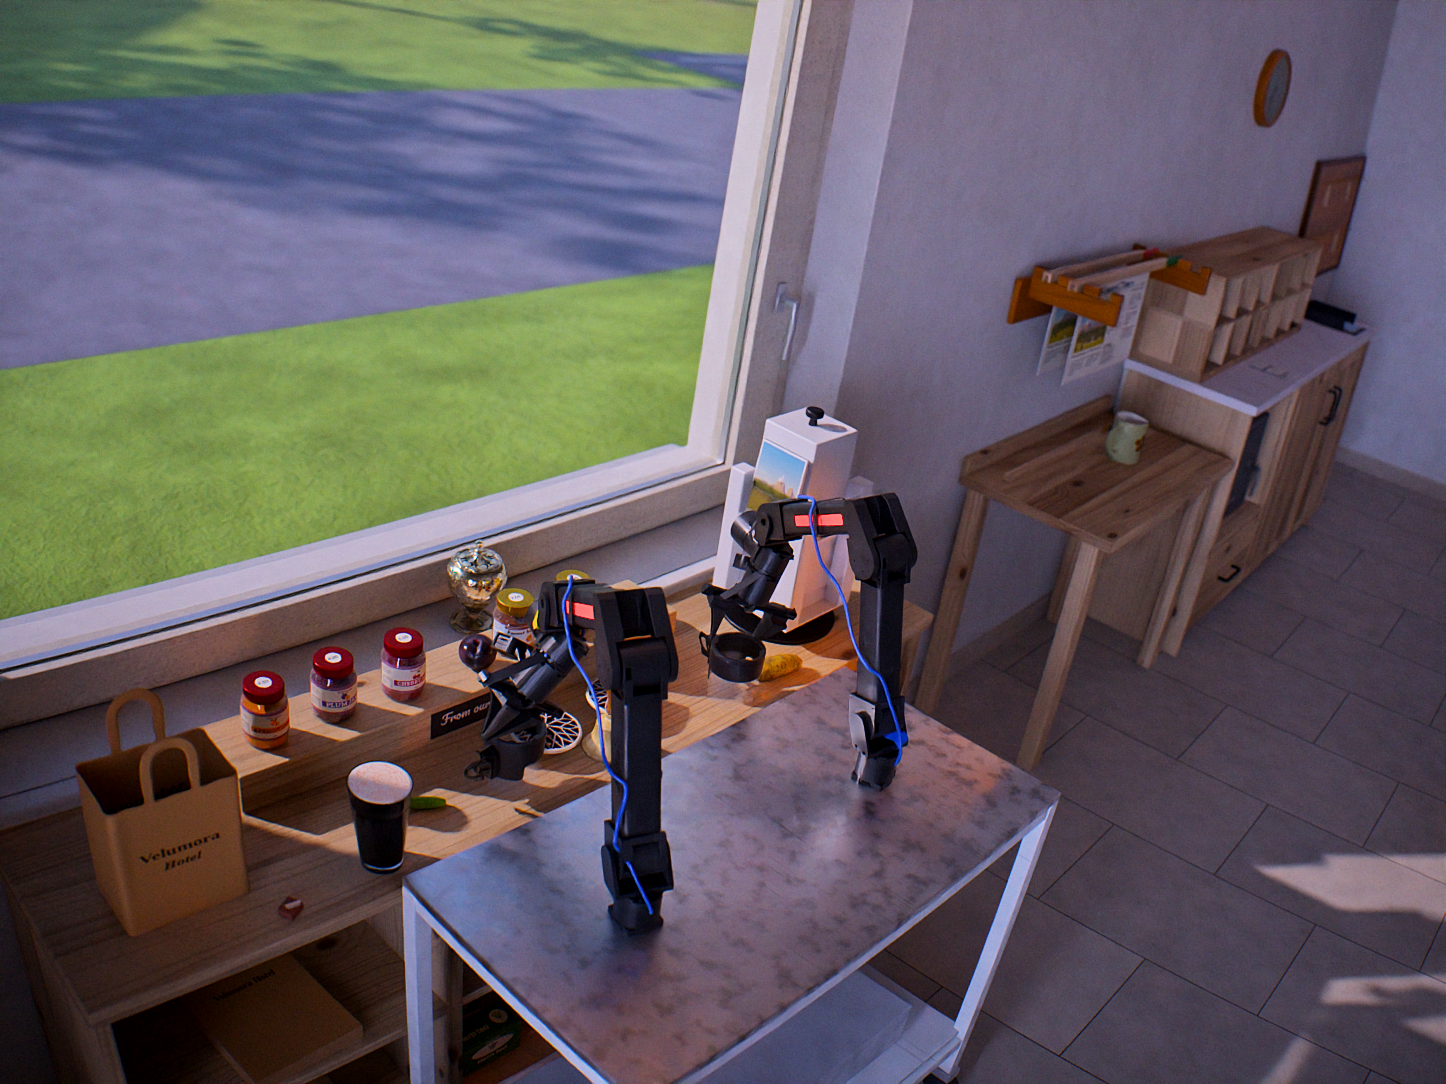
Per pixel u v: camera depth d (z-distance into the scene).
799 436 2.182
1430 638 4.147
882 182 2.549
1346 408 4.792
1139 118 3.450
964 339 3.015
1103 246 3.502
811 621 2.303
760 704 2.036
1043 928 2.562
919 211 2.690
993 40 2.726
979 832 1.736
